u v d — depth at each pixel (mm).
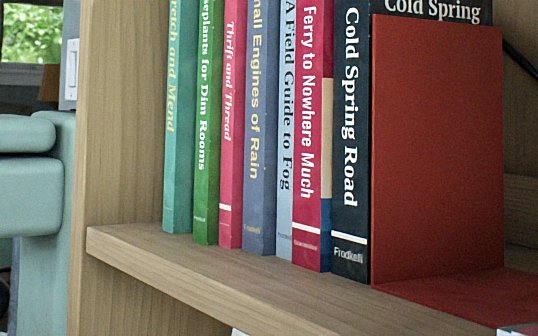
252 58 504
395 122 422
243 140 509
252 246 488
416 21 436
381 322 345
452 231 439
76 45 1383
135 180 590
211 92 517
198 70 532
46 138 645
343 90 441
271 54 493
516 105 564
